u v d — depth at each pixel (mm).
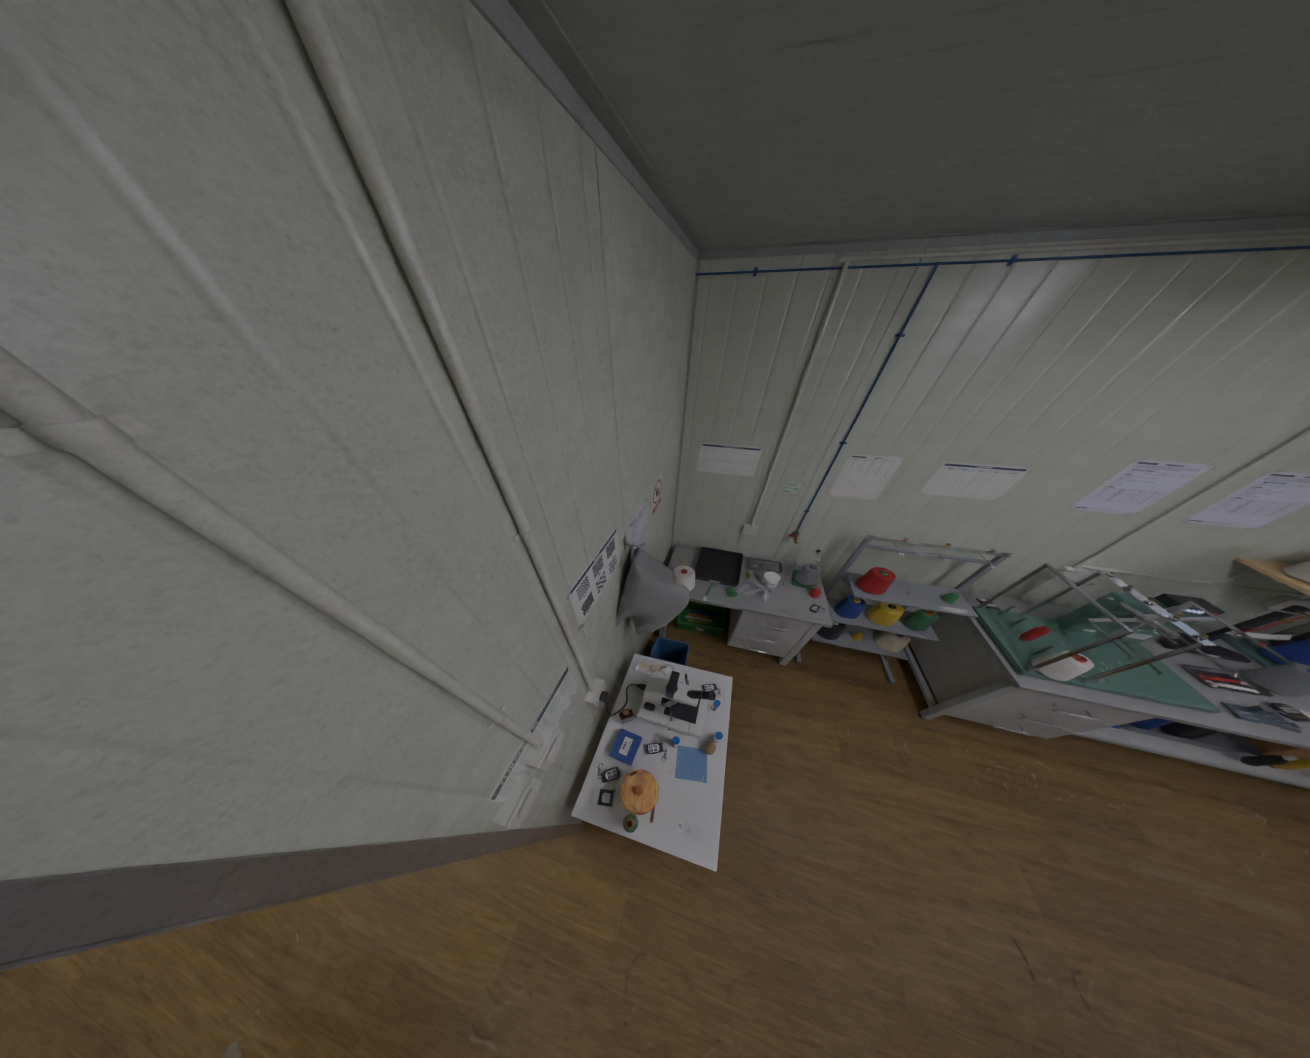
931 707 1717
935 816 1422
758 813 1431
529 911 1189
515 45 270
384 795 323
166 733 172
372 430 235
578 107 358
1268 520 1162
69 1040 973
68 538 134
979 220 763
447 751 402
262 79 154
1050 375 1034
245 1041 971
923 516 1516
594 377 551
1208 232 769
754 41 294
